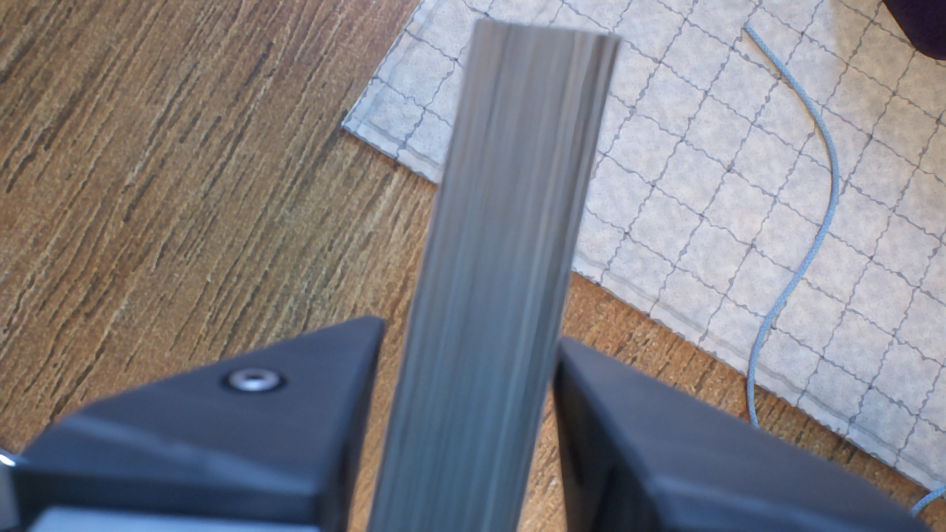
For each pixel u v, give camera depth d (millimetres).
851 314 326
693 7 336
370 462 294
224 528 52
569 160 91
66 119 297
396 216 309
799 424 319
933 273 333
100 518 52
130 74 303
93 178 296
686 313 316
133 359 288
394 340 302
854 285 328
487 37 91
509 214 90
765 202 328
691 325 316
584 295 314
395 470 90
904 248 333
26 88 297
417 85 315
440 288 90
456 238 91
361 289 303
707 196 325
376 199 309
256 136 306
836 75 340
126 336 289
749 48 337
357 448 86
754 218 326
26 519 53
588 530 77
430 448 93
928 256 334
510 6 325
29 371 283
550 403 306
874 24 346
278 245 301
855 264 329
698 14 336
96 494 52
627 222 319
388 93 313
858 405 320
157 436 56
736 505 57
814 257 327
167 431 58
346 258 304
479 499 90
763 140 332
